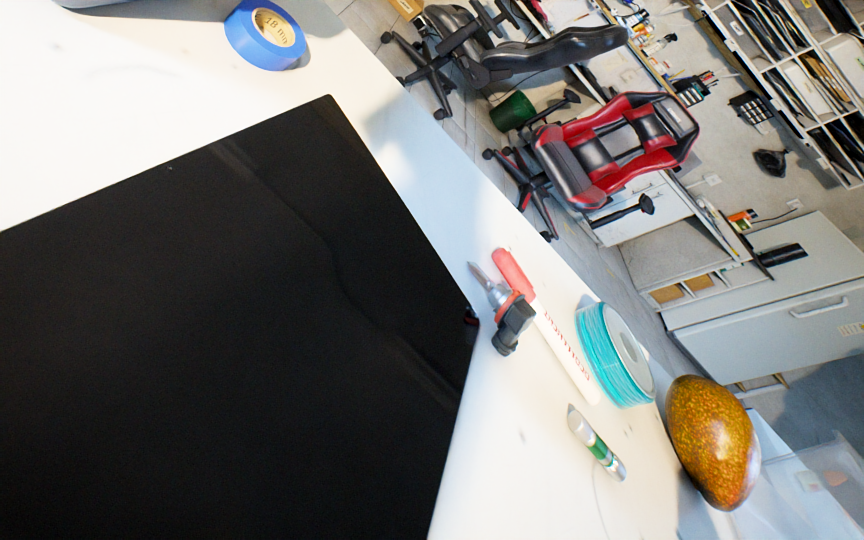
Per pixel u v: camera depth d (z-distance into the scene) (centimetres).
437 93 238.6
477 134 273.6
